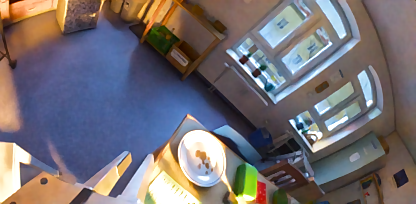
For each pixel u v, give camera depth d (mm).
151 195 394
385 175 1113
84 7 1027
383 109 1358
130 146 1085
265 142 2100
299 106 2003
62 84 878
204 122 1829
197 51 2088
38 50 757
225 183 612
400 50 641
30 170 347
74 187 51
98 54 1291
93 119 973
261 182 767
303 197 1018
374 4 699
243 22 1664
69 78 949
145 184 105
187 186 496
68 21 970
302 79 1903
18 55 560
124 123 1156
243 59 1980
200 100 2015
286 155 1768
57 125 723
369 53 1157
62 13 879
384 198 872
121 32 1694
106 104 1121
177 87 1859
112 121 1087
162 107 1536
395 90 1055
